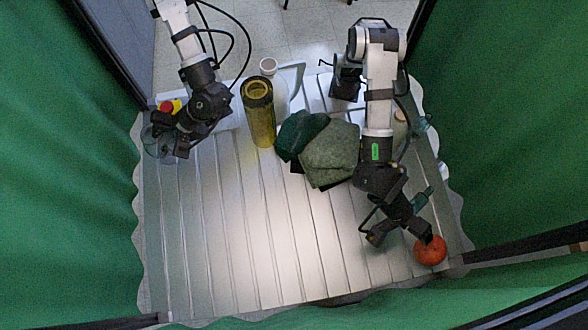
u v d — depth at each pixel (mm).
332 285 779
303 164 854
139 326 621
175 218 841
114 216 714
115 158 785
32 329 323
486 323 84
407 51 912
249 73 1841
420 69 945
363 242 816
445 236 817
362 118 942
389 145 564
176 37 594
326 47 1905
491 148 659
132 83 848
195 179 879
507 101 581
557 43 421
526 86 522
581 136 420
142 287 1425
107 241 670
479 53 635
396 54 534
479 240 773
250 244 828
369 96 554
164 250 822
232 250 811
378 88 549
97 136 694
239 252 810
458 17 705
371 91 550
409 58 947
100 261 592
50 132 507
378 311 541
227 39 1936
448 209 843
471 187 791
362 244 815
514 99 563
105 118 738
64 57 600
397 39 538
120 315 646
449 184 858
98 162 673
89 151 662
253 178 880
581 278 91
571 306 67
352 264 797
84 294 538
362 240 818
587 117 410
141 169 1637
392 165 585
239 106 959
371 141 562
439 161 1529
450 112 826
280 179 891
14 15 428
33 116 463
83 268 530
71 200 554
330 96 950
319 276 787
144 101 918
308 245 815
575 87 408
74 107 594
